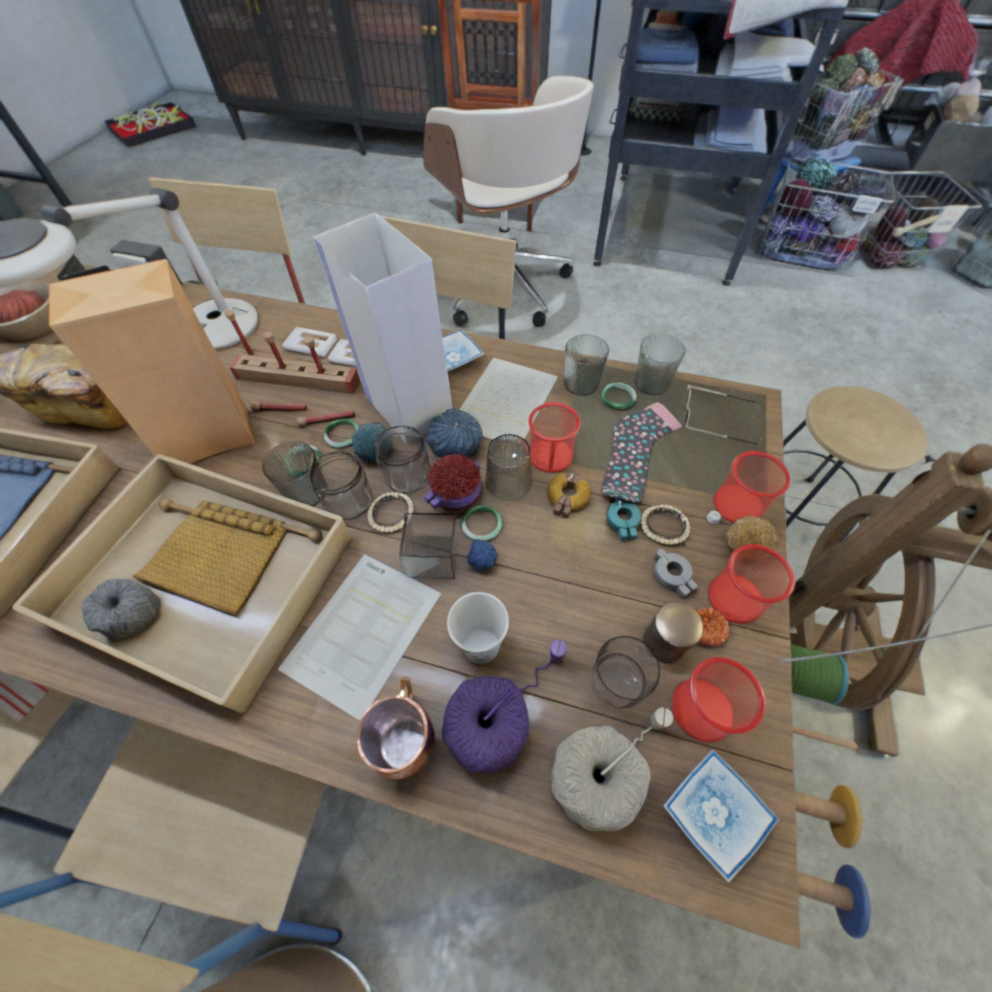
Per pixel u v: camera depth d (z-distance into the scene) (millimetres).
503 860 1205
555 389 1044
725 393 1031
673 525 860
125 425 1001
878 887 1169
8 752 938
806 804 718
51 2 3088
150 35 3673
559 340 2245
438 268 1316
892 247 2428
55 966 571
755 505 810
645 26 2351
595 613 775
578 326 2298
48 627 772
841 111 2265
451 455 864
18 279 746
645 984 1082
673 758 664
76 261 1204
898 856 1201
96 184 3096
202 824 872
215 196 1402
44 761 1333
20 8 2952
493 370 1075
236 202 1403
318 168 3181
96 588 737
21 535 787
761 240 2665
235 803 889
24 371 891
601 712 696
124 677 730
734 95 1877
